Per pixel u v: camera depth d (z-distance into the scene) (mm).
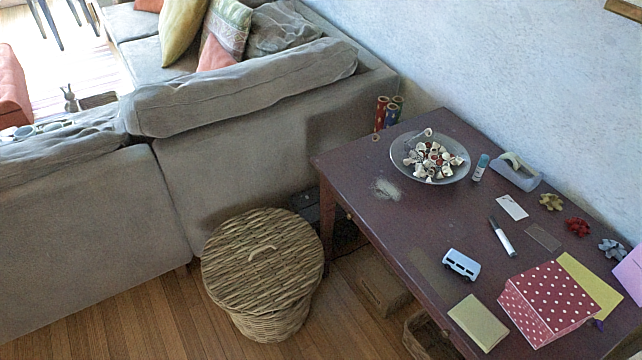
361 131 1719
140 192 1307
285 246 1438
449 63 1451
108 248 1382
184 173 1355
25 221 1150
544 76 1147
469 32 1323
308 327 1635
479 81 1361
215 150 1362
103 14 2745
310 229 1510
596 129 1070
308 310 1647
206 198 1486
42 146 1215
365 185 1220
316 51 1526
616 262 1039
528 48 1158
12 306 1319
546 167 1251
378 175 1252
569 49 1056
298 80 1449
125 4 2853
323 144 1638
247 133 1388
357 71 1713
